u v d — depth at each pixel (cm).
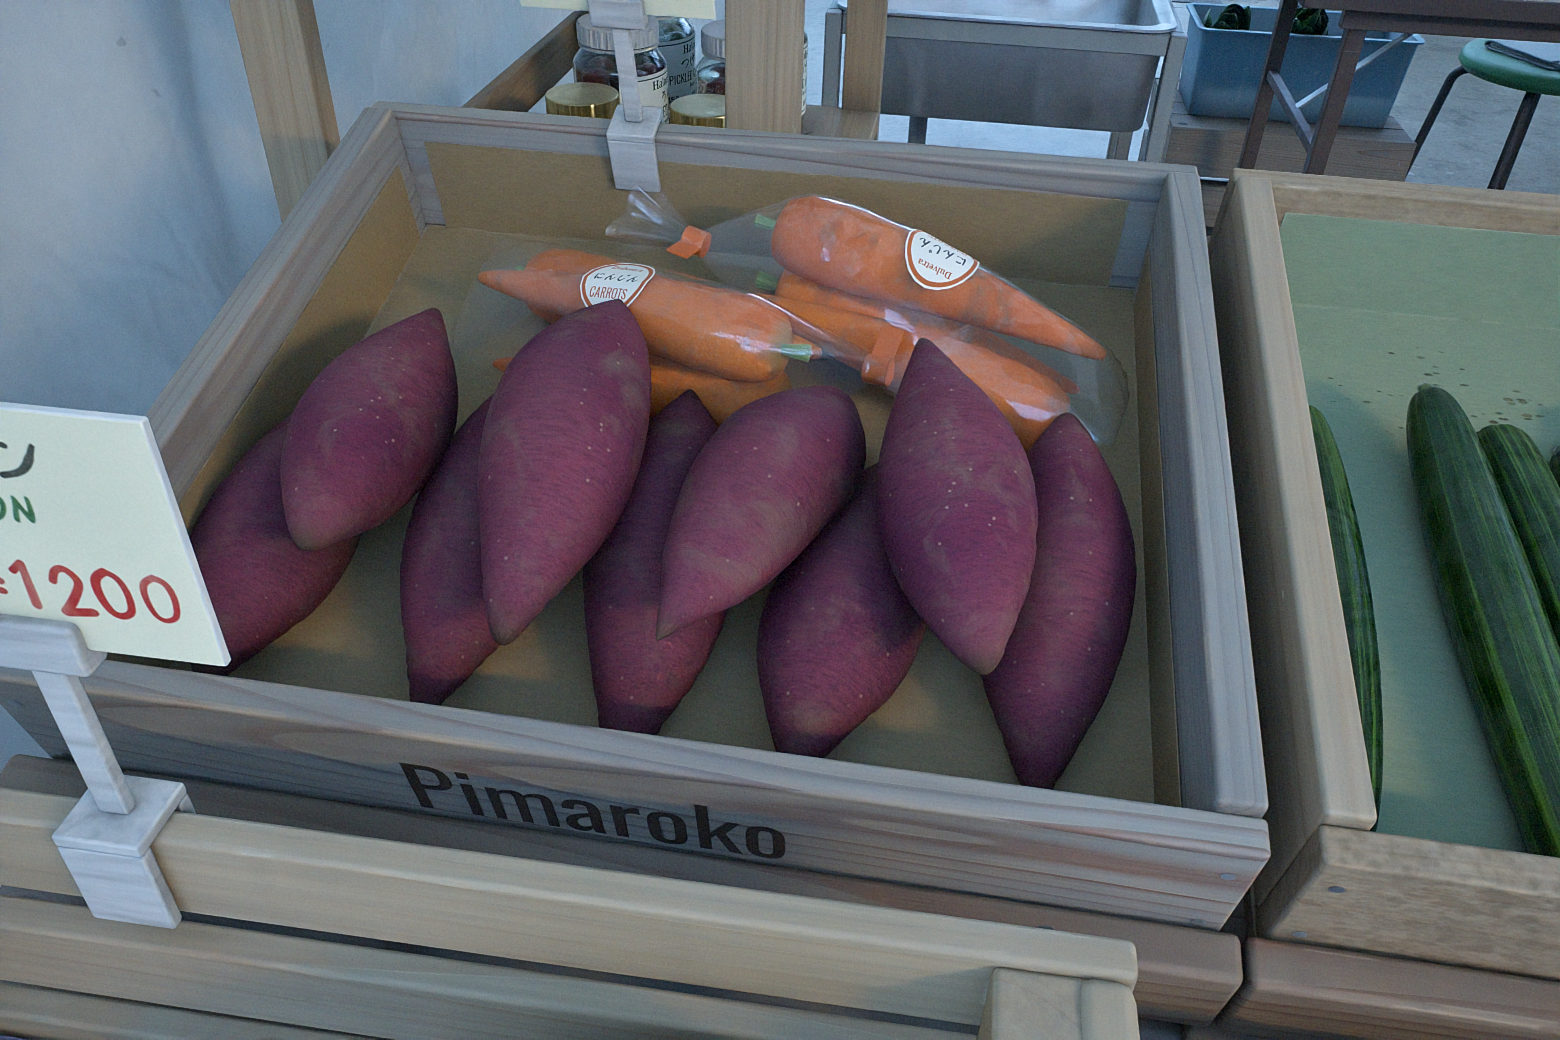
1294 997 34.7
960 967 26.8
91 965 32.2
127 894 28.9
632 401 41.8
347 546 44.6
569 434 39.5
